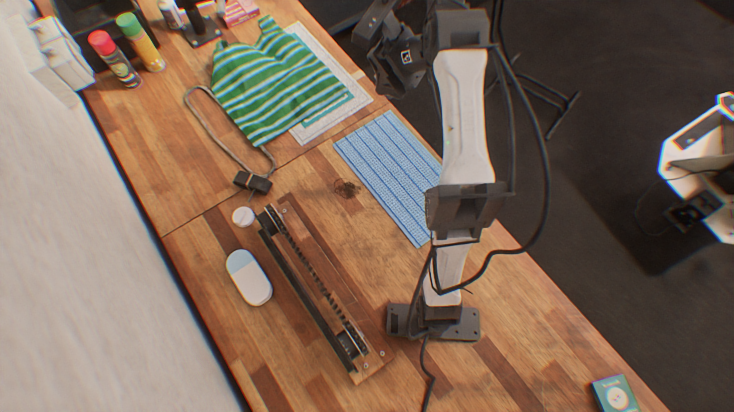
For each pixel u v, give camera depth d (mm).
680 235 1862
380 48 694
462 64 548
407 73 713
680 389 1604
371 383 862
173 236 1001
